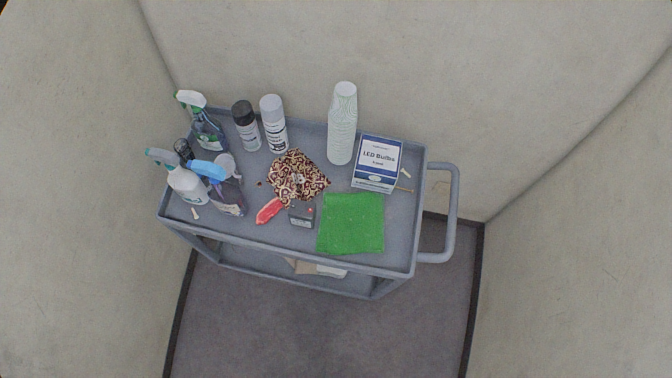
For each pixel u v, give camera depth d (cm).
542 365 90.2
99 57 71.0
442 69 89.0
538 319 103.1
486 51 78.3
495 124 104.5
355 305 170.9
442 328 167.5
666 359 38.4
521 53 74.8
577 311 81.7
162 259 135.7
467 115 104.4
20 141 49.5
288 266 162.8
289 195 102.0
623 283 63.8
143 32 87.3
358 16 78.3
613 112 78.3
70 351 71.8
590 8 53.3
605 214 78.8
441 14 71.7
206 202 103.5
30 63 46.1
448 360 160.8
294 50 94.0
